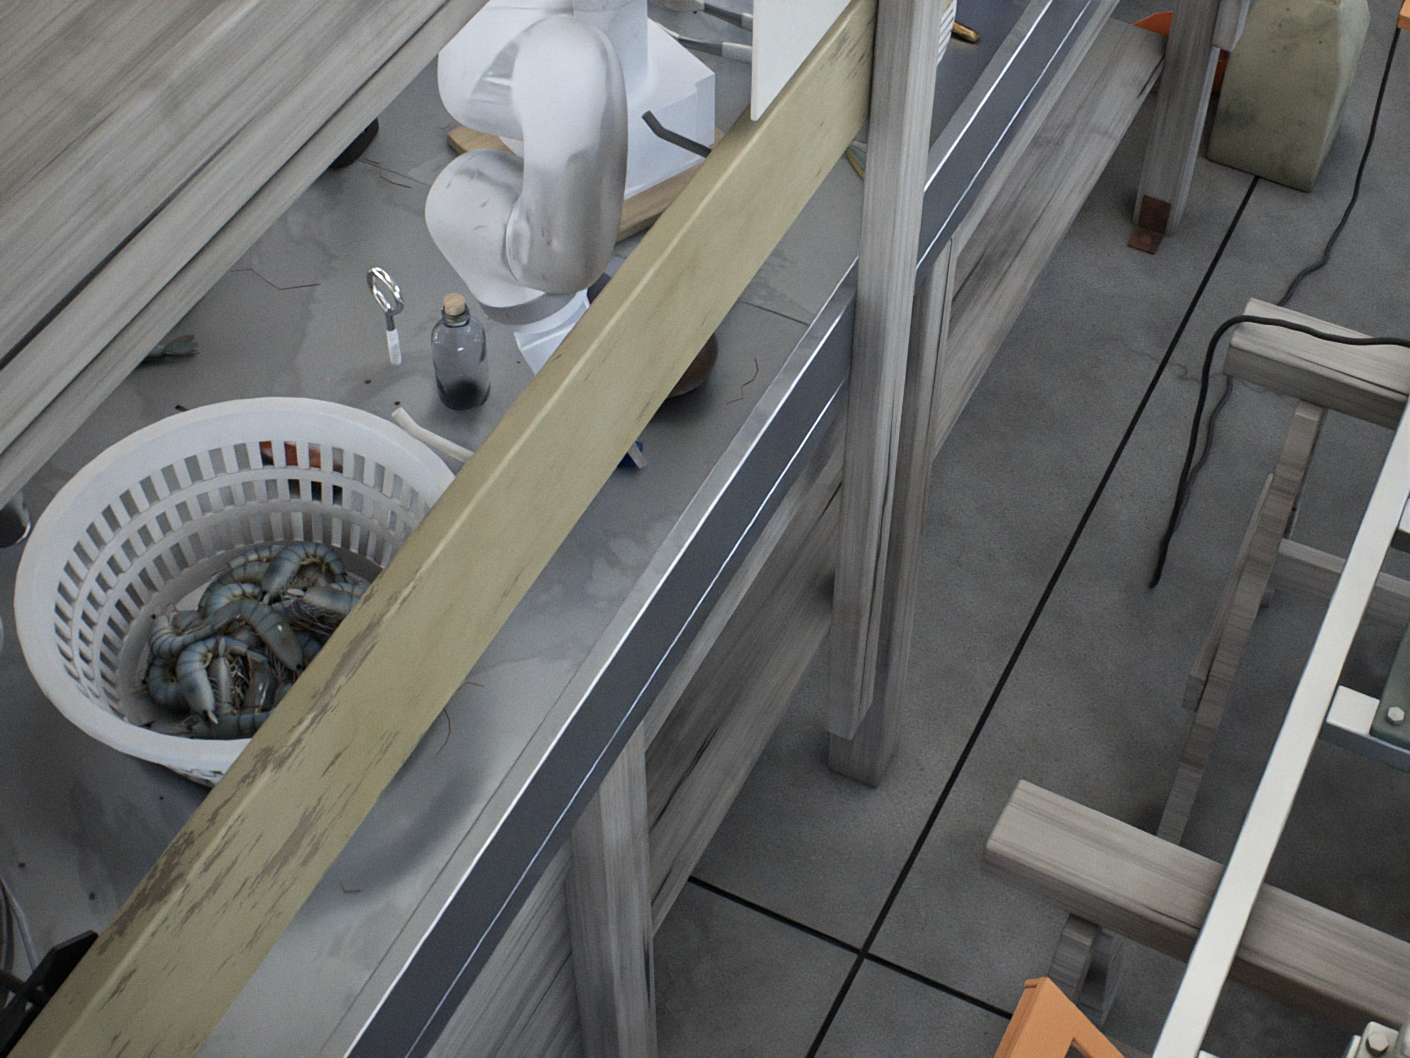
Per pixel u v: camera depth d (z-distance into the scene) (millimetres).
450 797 1392
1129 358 2885
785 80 1305
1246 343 2049
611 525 1555
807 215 1791
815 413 1624
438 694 1130
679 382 1610
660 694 1600
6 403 698
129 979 912
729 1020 2199
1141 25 3328
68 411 733
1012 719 2479
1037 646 2552
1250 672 2548
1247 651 2568
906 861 2345
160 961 934
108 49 853
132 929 915
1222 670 2210
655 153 1764
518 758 1318
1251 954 1609
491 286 1400
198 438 1444
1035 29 1855
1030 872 1656
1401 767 1724
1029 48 1859
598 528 1552
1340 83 2990
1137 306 2953
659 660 1471
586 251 1358
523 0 1335
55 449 733
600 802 1464
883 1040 2197
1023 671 2526
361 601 1043
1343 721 1724
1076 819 1680
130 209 727
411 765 1406
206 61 739
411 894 1342
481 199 1362
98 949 907
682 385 1613
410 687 1092
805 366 1559
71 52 850
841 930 2279
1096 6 2054
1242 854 1634
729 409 1639
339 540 1527
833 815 2375
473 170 1374
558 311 1435
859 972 2247
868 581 1862
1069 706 2497
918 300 1846
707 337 1338
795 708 2468
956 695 2496
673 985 2221
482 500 1097
